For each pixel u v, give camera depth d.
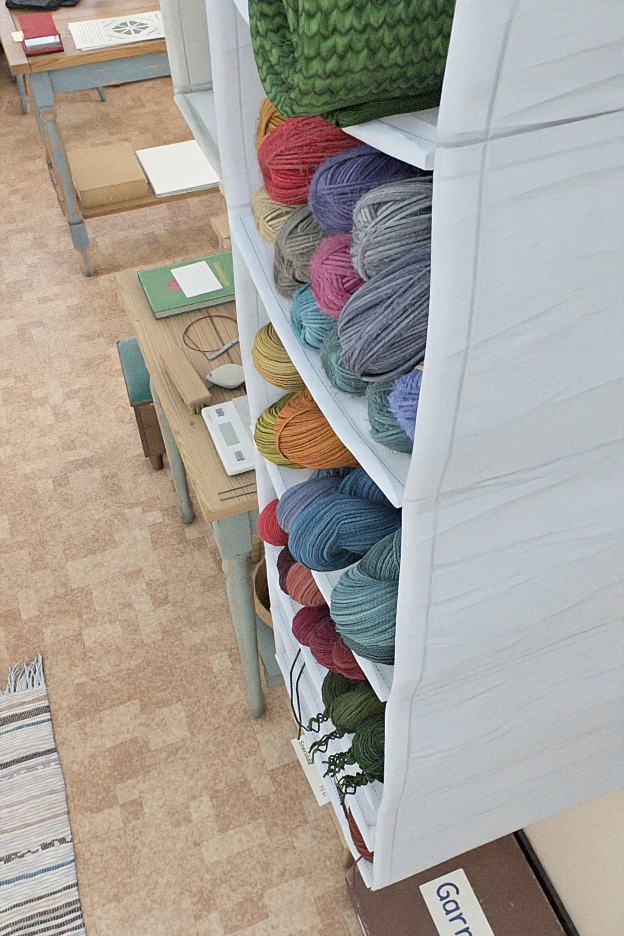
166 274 1.712
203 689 1.959
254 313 0.852
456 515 0.538
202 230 3.303
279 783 1.805
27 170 3.655
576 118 0.359
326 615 0.982
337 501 0.719
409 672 0.650
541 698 0.806
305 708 1.255
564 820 1.457
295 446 0.758
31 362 2.778
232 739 1.874
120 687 1.967
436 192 0.361
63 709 1.933
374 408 0.543
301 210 0.619
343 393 0.638
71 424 2.573
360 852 1.089
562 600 0.651
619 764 1.059
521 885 1.573
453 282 0.389
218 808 1.772
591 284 0.432
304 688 1.133
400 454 0.570
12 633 2.074
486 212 0.373
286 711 1.917
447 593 0.589
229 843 1.724
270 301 0.708
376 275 0.502
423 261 0.480
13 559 2.228
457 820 0.977
